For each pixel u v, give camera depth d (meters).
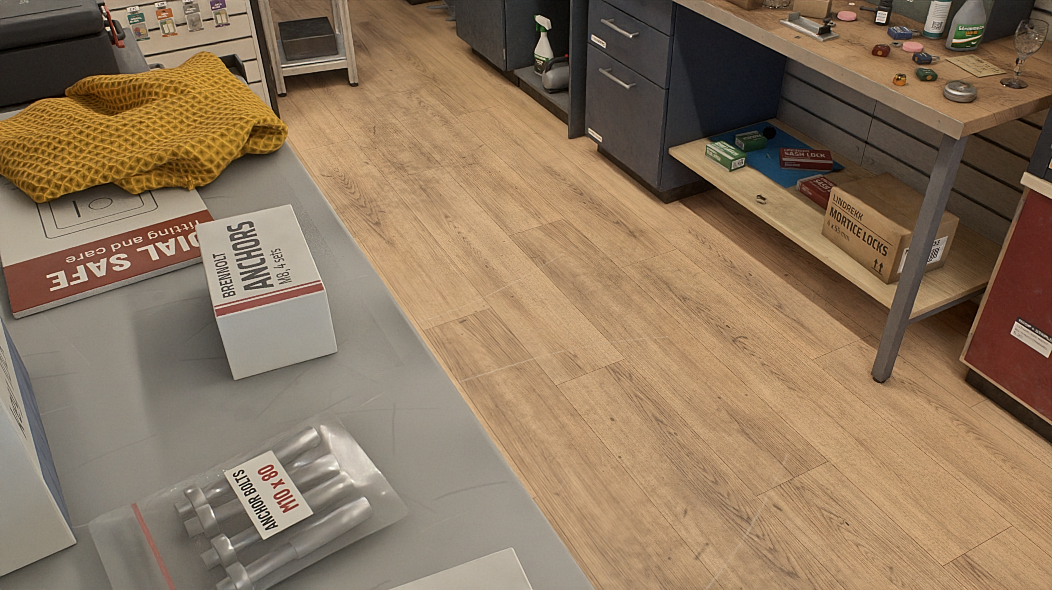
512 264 3.048
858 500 2.199
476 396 2.523
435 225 3.258
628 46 3.146
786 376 2.568
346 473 0.455
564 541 2.116
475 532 0.442
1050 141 2.031
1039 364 2.242
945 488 2.225
